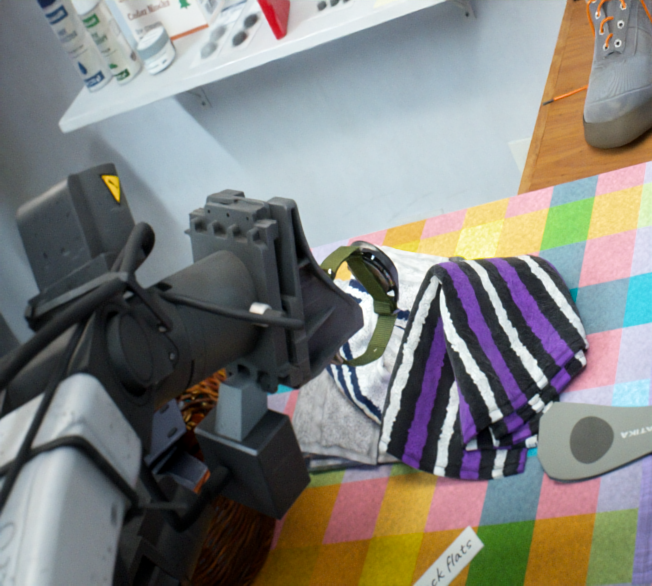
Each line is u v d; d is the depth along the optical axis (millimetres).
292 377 725
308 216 2145
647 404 1032
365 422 1143
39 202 651
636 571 915
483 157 1964
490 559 994
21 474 526
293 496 740
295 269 734
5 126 2247
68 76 2135
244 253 724
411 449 1082
